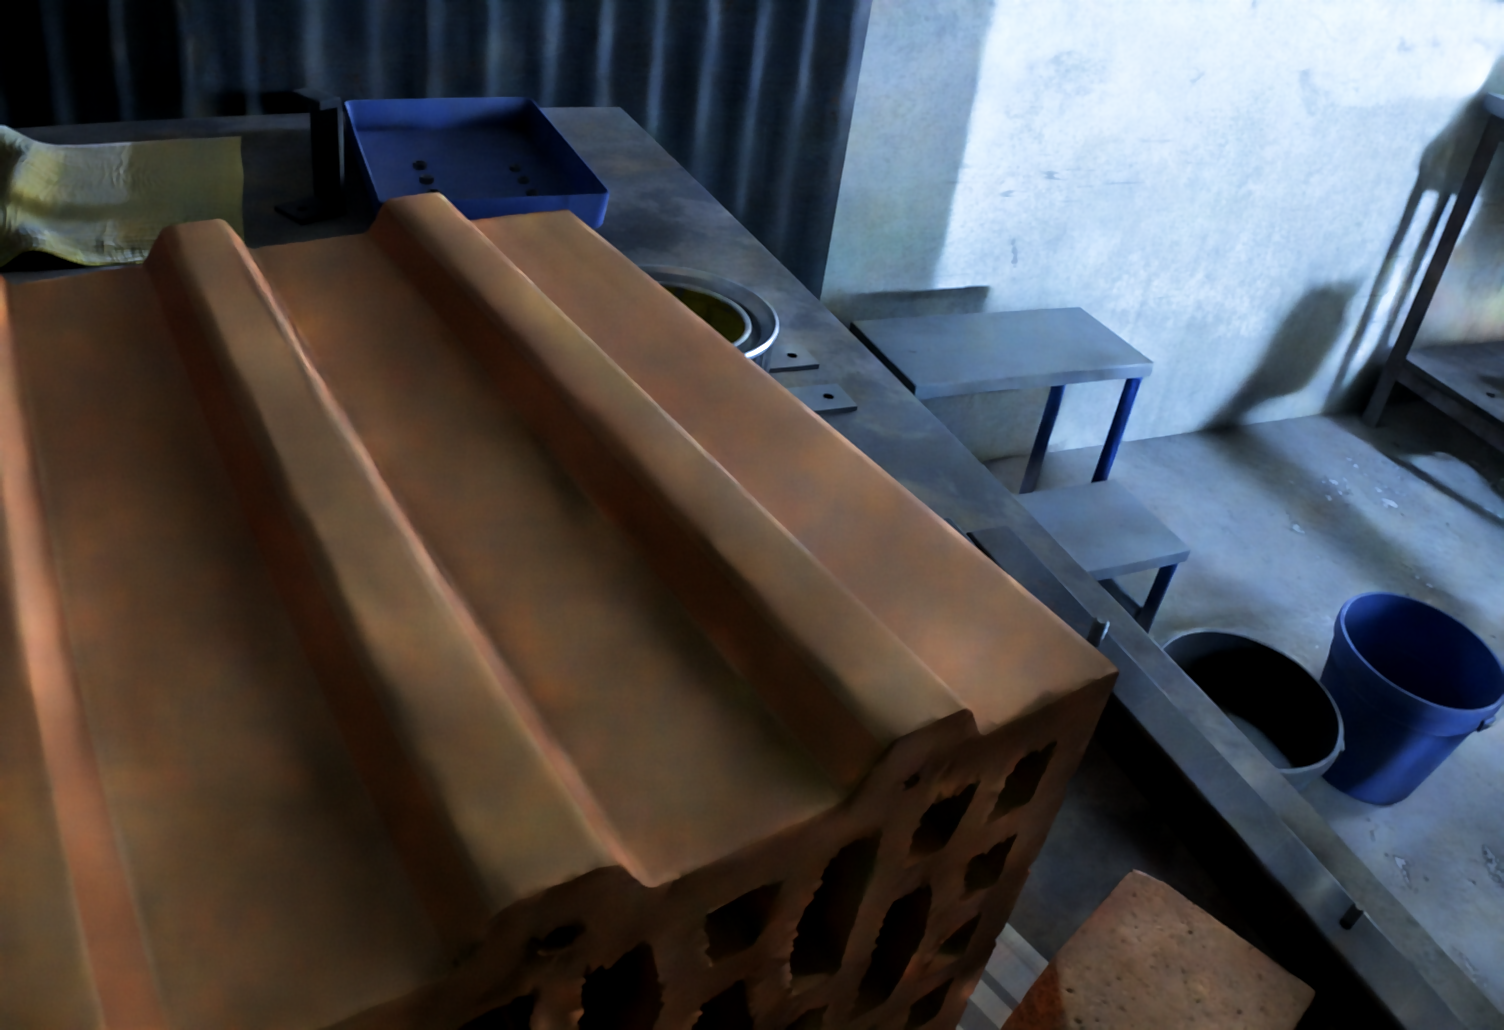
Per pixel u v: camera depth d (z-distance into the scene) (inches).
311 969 5.31
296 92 34.99
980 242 76.85
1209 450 96.89
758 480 9.52
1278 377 100.14
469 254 11.56
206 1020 4.98
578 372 9.81
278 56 51.71
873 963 9.37
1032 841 9.11
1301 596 80.25
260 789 6.17
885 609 8.34
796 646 7.31
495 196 39.70
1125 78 73.83
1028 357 66.36
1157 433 97.08
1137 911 13.17
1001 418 87.67
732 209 66.53
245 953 5.31
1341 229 92.23
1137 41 72.46
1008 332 68.92
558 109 50.03
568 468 9.20
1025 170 74.88
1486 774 66.50
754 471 9.63
